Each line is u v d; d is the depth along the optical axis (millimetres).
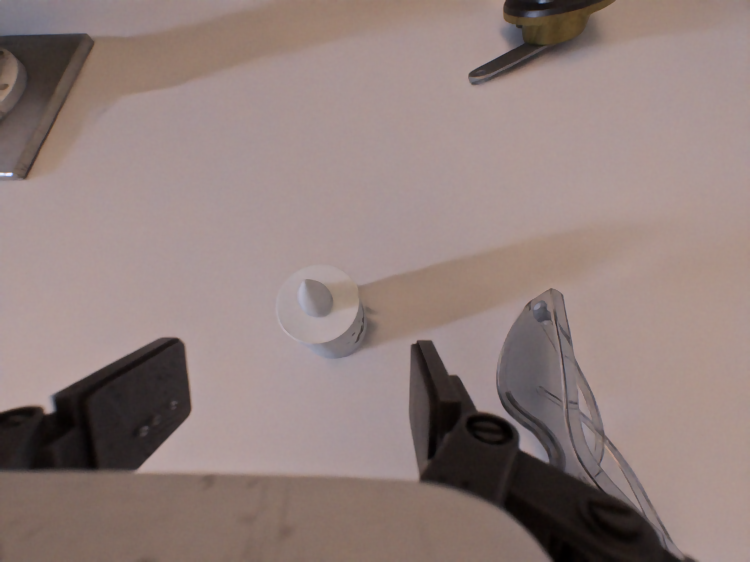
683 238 225
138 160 274
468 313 212
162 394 97
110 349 215
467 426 67
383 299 219
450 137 268
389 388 197
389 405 194
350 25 327
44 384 208
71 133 290
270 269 231
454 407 69
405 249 232
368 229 239
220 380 204
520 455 63
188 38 332
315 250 235
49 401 204
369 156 264
